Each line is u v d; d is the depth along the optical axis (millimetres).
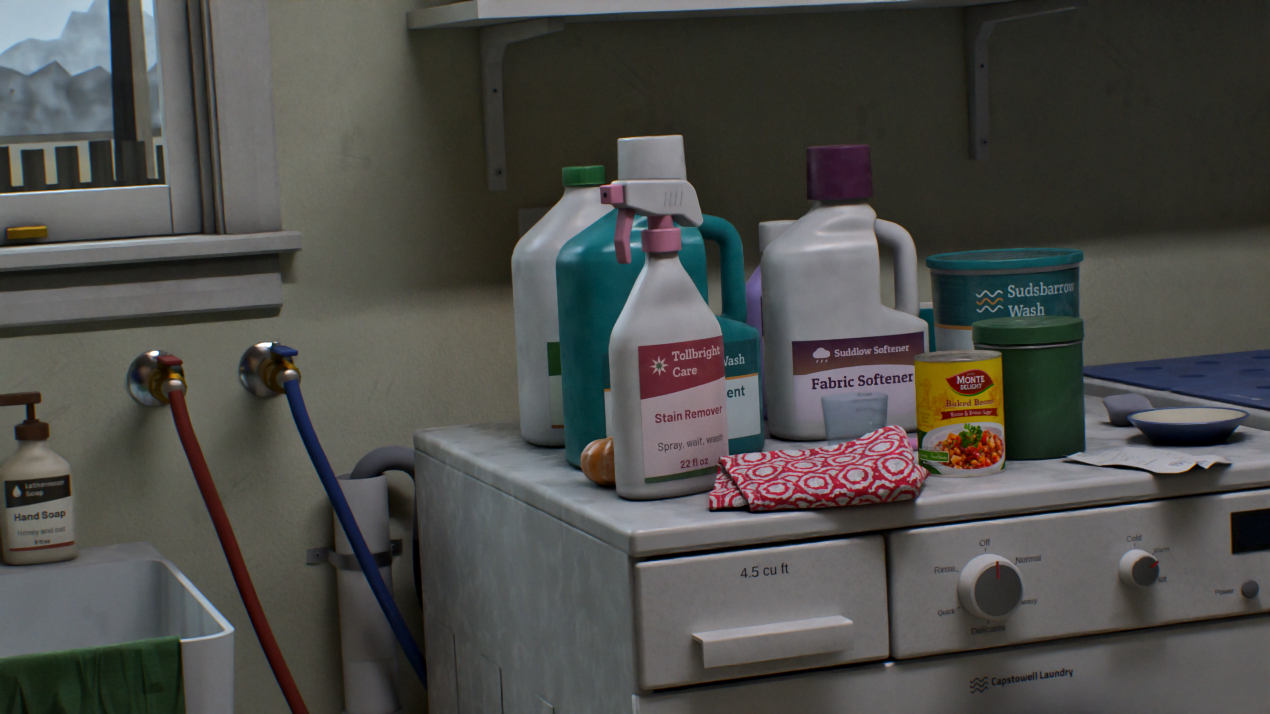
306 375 2821
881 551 2101
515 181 2882
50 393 2731
